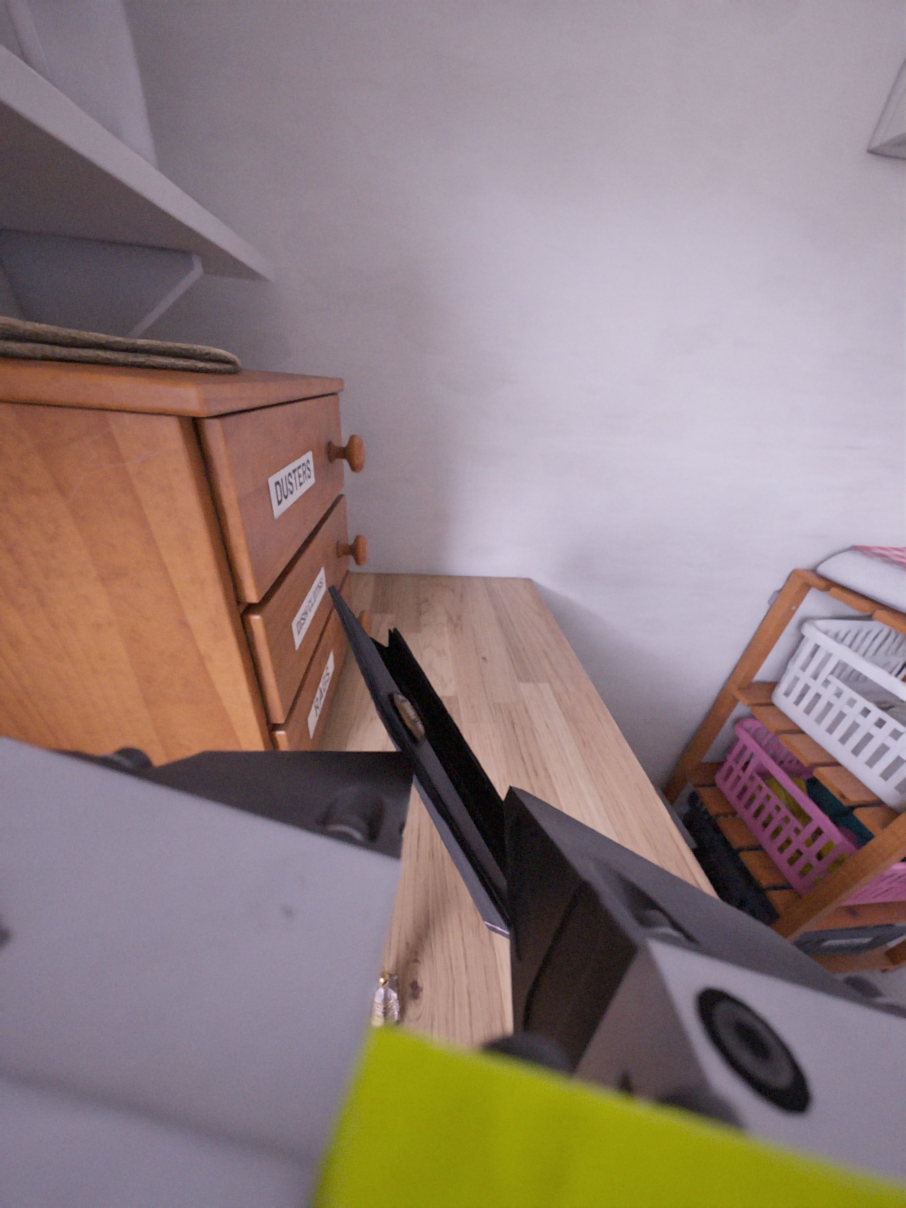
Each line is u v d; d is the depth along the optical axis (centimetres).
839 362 61.5
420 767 7.4
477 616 62.5
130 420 15.7
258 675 24.5
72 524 17.7
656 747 109.8
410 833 32.1
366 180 46.3
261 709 25.5
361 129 44.2
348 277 50.8
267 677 24.7
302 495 29.0
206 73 41.2
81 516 17.5
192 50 40.3
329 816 5.3
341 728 40.9
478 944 26.2
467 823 9.8
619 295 54.4
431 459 63.7
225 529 19.5
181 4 38.8
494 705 45.6
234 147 44.0
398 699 8.4
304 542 32.0
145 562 18.8
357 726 41.3
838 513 75.8
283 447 24.7
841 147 48.6
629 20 41.8
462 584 71.8
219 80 41.5
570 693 48.5
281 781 5.5
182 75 41.1
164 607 20.2
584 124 45.6
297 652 29.2
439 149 45.6
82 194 25.2
